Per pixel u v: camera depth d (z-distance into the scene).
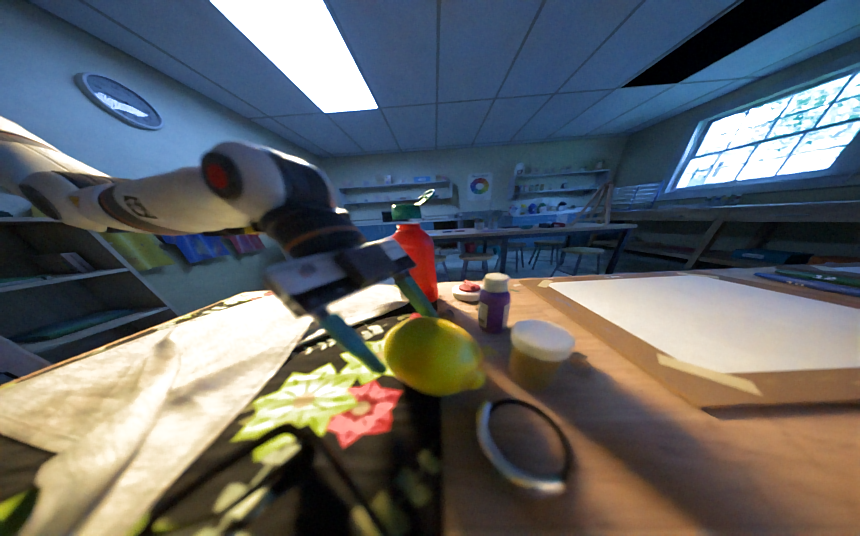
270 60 1.268
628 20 1.152
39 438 0.133
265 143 2.134
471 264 2.764
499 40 1.234
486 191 3.449
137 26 1.024
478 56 1.348
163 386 0.159
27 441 0.131
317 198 0.150
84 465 0.099
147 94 1.255
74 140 0.981
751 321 0.209
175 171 0.140
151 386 0.157
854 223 1.453
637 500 0.089
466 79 1.566
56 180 0.192
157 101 1.300
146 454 0.119
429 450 0.113
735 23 1.207
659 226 2.718
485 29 1.155
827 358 0.156
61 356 0.889
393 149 2.994
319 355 0.202
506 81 1.617
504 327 0.216
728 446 0.107
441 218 3.577
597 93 1.861
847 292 0.259
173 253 1.311
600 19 1.136
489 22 1.115
